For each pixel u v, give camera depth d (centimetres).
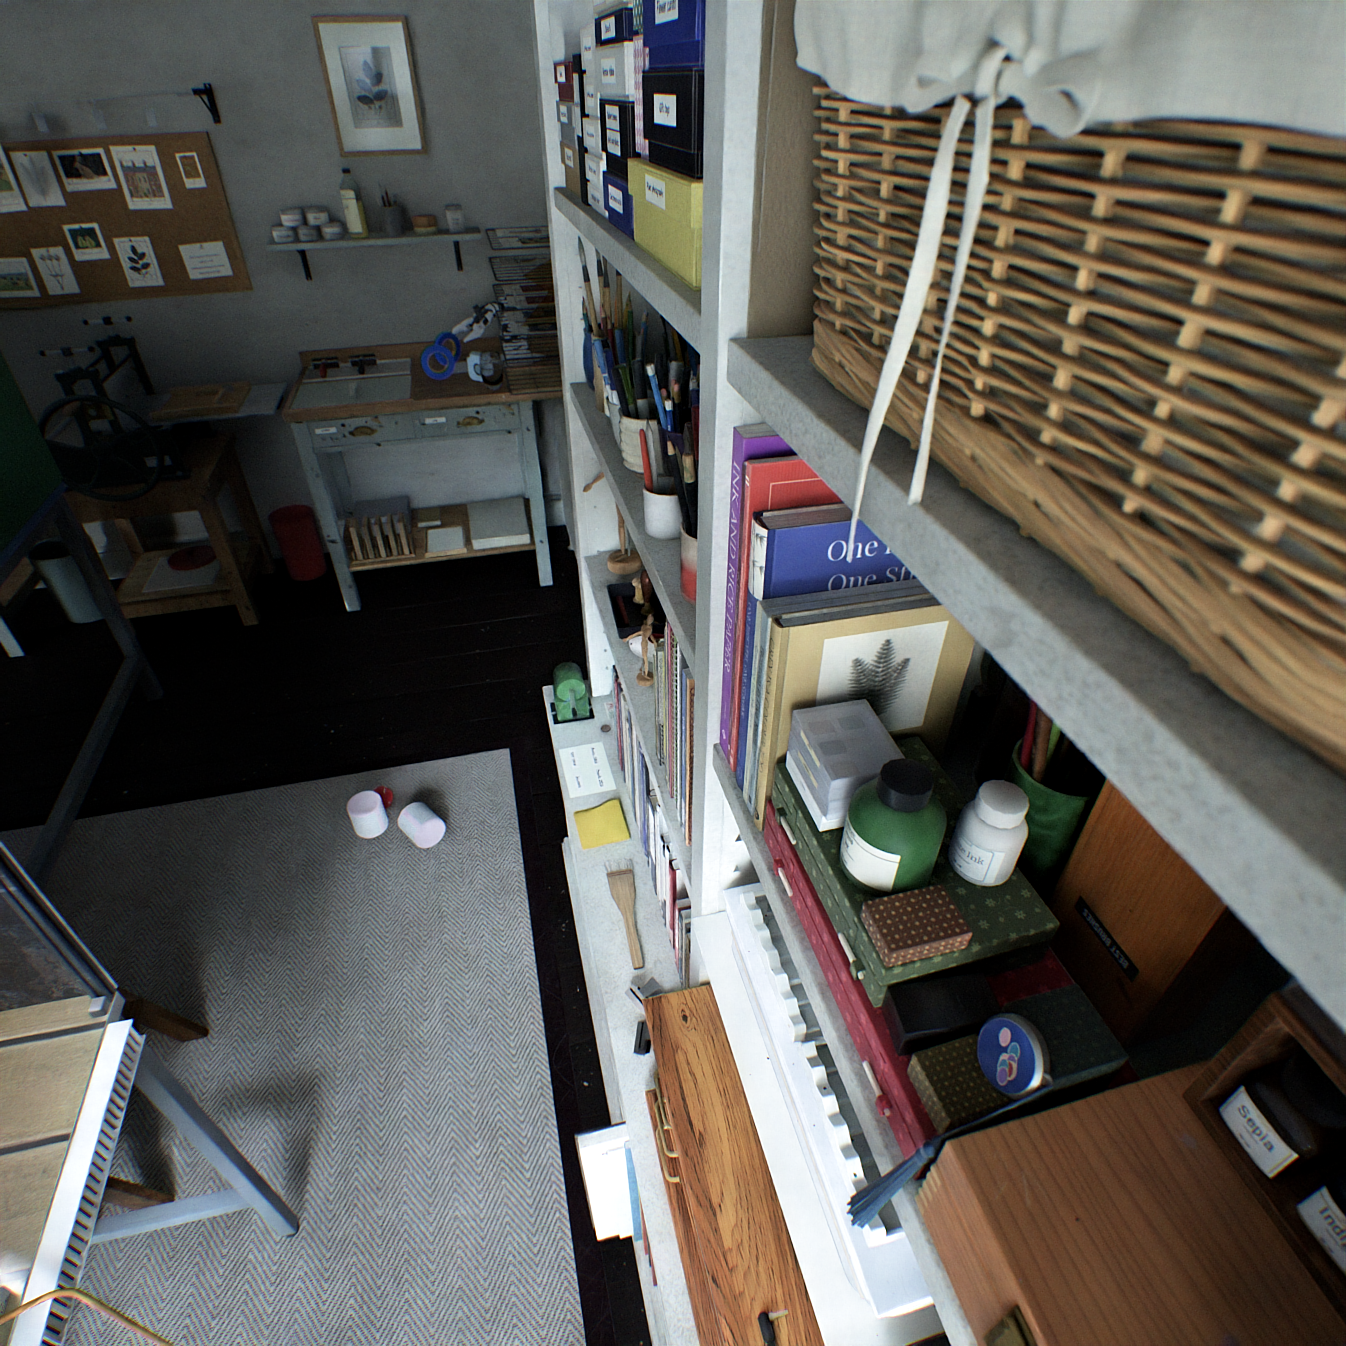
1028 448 26.5
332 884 223.7
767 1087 72.9
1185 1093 38.7
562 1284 148.7
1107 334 23.4
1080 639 23.5
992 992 45.0
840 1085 66.8
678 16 54.9
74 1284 81.4
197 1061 182.7
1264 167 17.5
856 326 37.4
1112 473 23.2
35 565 312.9
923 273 27.8
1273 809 18.1
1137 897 46.0
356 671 304.2
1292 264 16.8
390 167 295.4
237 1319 143.6
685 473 71.4
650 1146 106.7
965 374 29.6
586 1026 190.9
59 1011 102.2
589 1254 152.7
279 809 246.5
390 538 328.1
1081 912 51.2
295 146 284.2
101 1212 157.3
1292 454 18.6
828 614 53.2
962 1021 43.6
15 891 88.3
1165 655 22.9
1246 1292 32.4
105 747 243.0
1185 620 21.5
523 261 254.3
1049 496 26.1
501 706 287.3
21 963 97.8
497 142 299.1
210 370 321.5
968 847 47.7
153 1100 115.5
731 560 59.2
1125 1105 38.8
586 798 158.3
